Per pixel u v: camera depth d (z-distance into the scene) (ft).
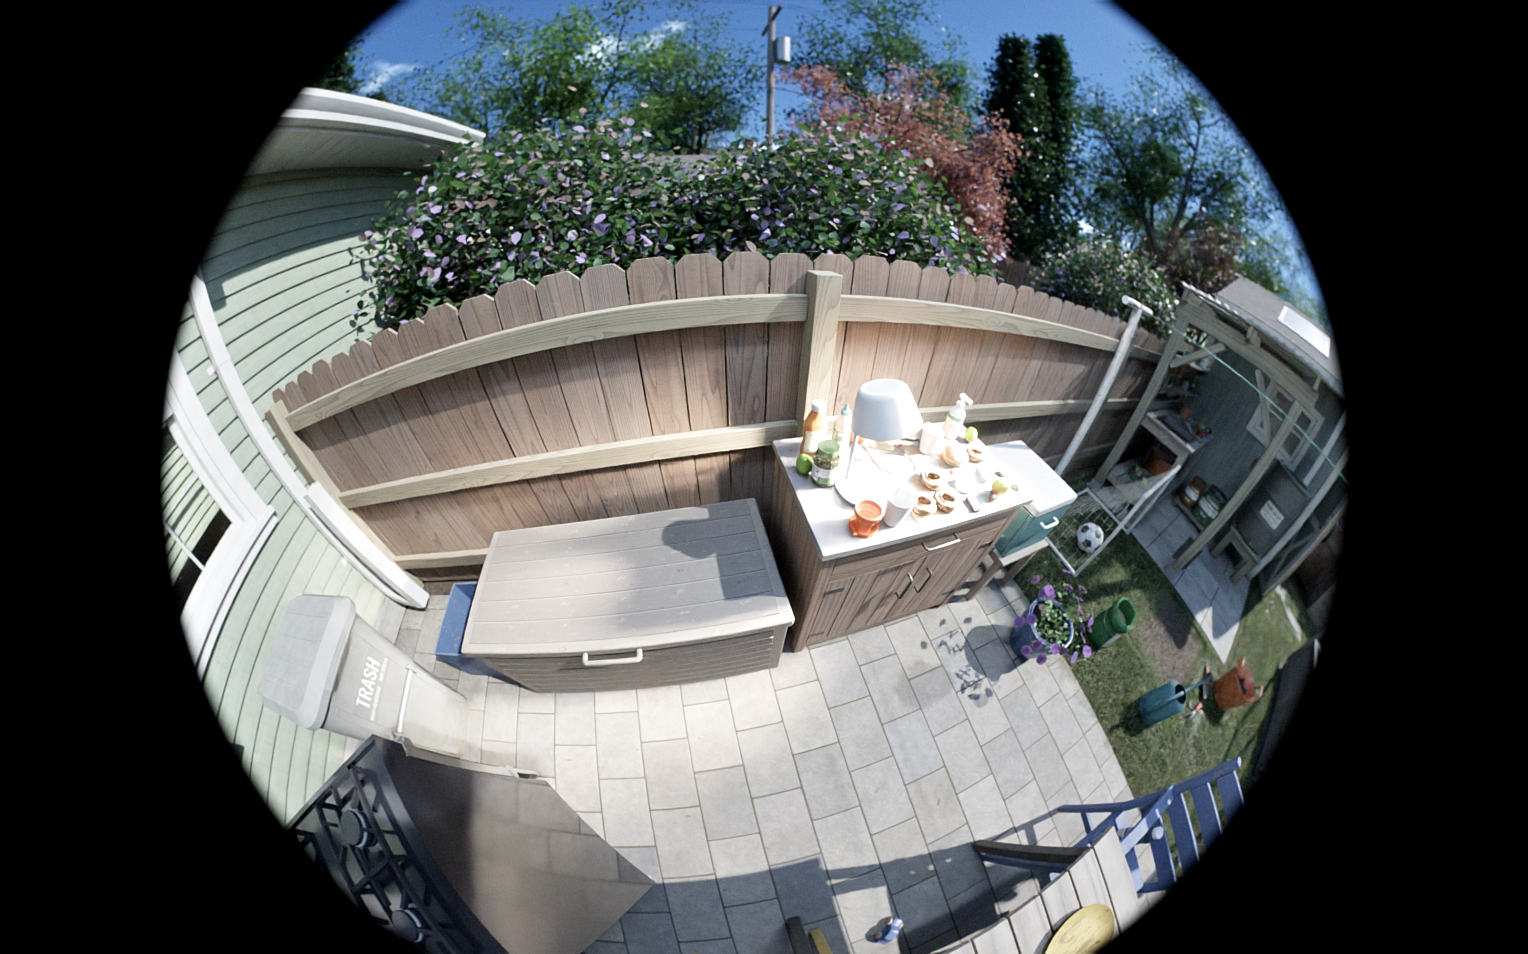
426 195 3.043
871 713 3.954
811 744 3.669
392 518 3.826
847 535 2.989
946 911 1.512
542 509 4.525
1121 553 5.579
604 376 3.525
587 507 4.701
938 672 4.323
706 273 3.065
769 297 3.249
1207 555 4.838
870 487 3.386
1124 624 3.520
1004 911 1.223
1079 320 4.276
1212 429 5.346
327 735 1.528
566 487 4.377
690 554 3.888
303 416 2.149
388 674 2.147
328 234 2.155
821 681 4.379
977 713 3.713
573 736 3.526
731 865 2.378
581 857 1.775
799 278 3.286
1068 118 14.162
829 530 3.035
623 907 1.322
